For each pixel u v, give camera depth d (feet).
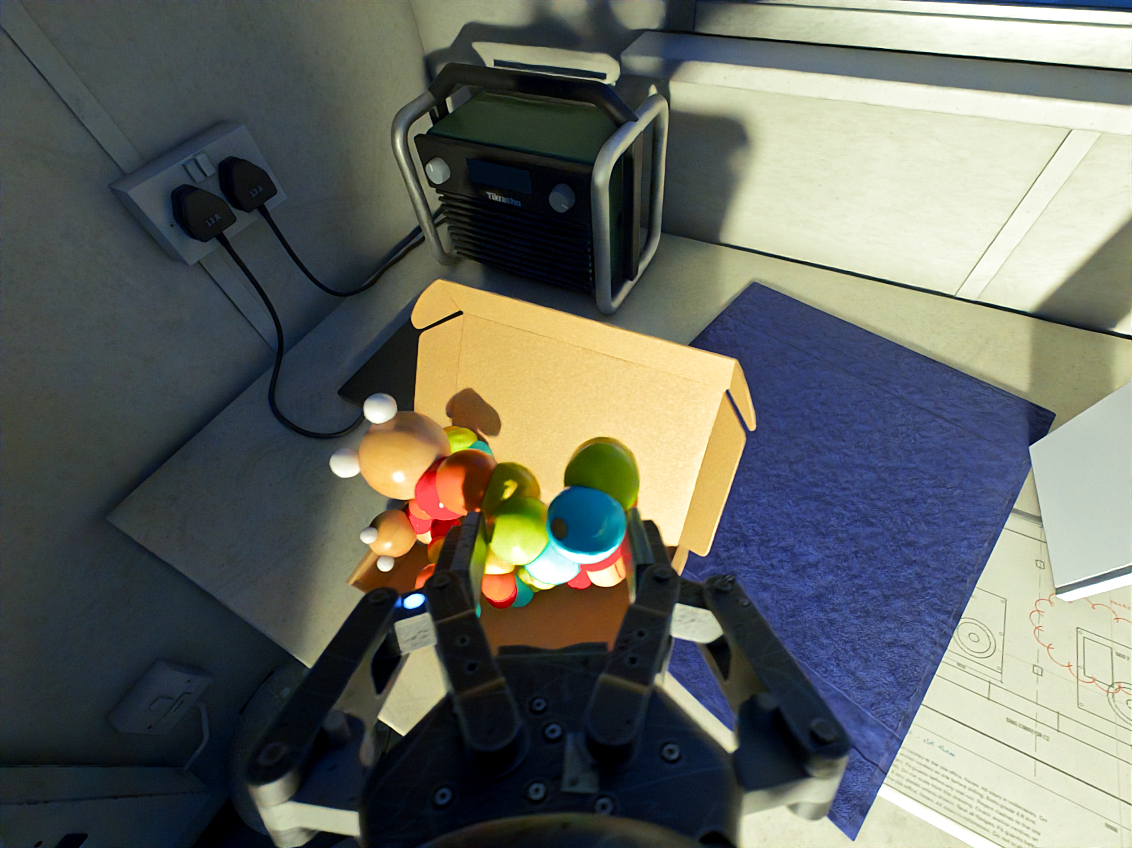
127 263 1.722
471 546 0.576
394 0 2.250
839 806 1.182
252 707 2.524
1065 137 1.613
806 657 1.370
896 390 1.858
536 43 2.192
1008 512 1.556
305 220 2.242
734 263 2.376
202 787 2.519
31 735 1.982
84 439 1.791
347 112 2.239
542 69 2.267
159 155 1.696
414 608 0.506
